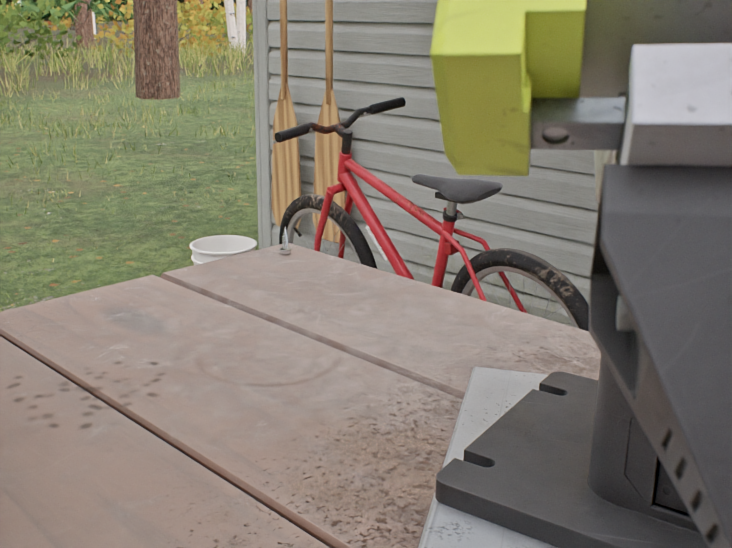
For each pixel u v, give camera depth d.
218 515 0.344
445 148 0.142
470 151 0.138
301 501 0.355
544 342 0.526
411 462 0.386
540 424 0.369
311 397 0.450
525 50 0.127
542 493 0.316
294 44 3.218
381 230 2.429
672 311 0.113
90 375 0.475
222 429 0.415
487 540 0.303
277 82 3.337
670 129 0.114
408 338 0.531
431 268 2.964
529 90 0.129
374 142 3.039
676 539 0.289
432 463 0.385
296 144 3.217
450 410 0.436
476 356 0.504
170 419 0.424
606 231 0.118
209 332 0.539
